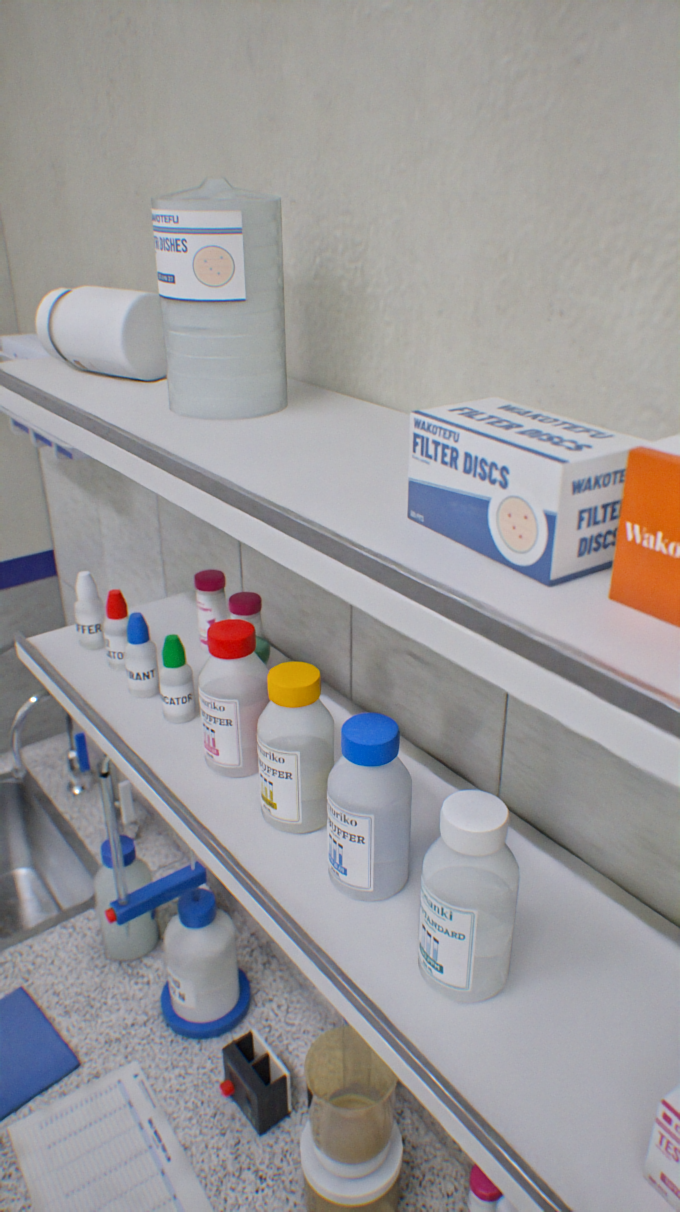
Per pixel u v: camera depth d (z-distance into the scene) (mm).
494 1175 487
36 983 1151
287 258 784
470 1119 491
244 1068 969
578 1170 477
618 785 642
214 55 788
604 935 622
